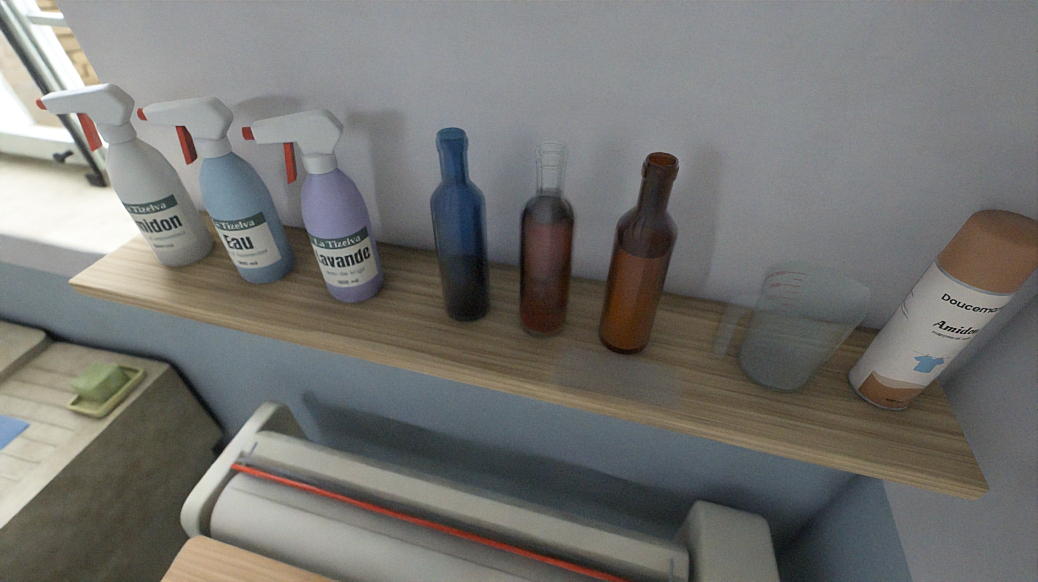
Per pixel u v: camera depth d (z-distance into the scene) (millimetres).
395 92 559
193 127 526
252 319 600
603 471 993
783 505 898
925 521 612
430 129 579
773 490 876
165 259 667
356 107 586
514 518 815
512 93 523
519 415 940
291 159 512
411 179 635
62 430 1047
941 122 434
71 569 1033
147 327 1121
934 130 439
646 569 763
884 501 700
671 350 564
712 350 564
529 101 523
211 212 576
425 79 539
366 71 552
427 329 588
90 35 622
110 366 1089
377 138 607
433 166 612
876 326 591
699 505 820
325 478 878
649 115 499
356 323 595
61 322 1232
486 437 1031
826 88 441
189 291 639
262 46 566
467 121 559
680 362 550
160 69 628
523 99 524
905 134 448
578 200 588
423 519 806
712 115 482
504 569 782
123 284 649
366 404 1079
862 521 744
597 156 544
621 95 493
